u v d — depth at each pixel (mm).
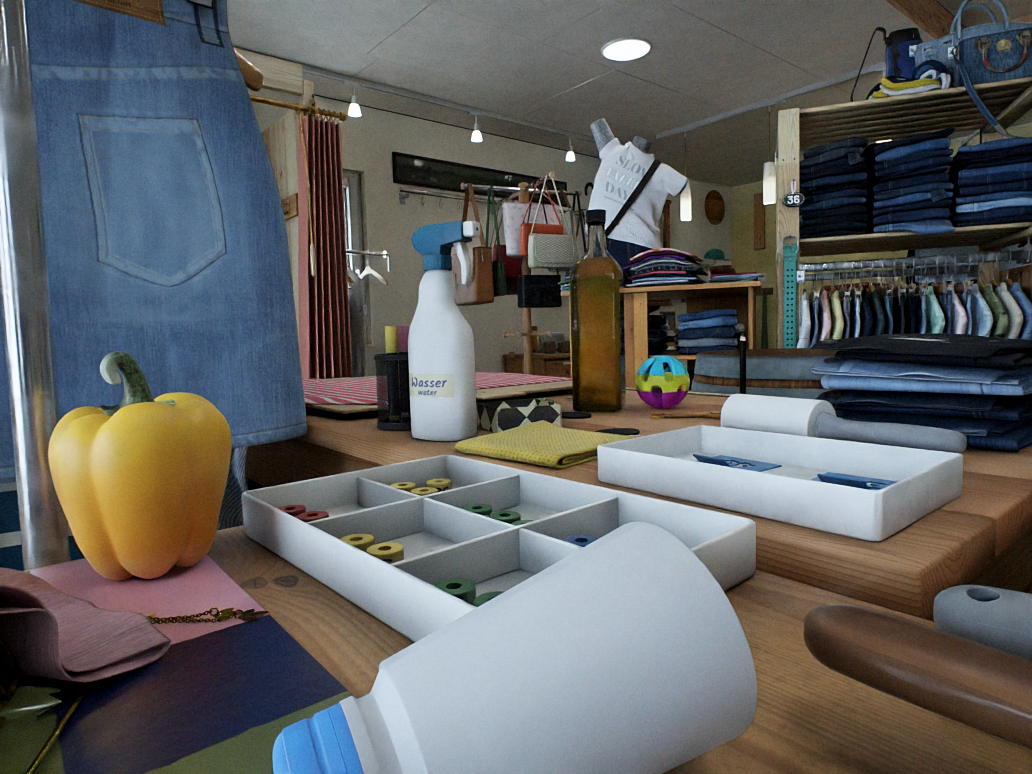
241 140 612
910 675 161
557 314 5077
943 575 340
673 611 154
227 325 604
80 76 530
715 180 6258
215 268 598
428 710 136
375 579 279
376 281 4055
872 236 2082
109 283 549
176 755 193
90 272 540
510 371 4681
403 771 133
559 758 137
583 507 362
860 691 217
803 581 364
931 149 2001
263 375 624
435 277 743
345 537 349
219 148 599
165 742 199
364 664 244
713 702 151
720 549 294
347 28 2952
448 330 730
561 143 4857
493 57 3310
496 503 436
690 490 455
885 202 2049
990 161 1977
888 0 2828
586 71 3524
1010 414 591
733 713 154
